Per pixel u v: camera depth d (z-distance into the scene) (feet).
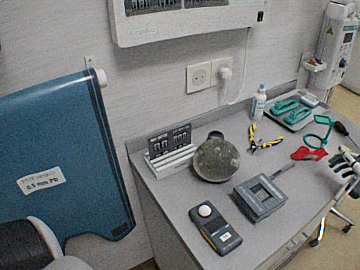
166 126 2.316
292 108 2.768
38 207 1.572
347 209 4.658
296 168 2.004
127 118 2.019
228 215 1.662
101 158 1.672
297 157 2.042
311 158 2.095
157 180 1.953
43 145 1.353
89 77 1.337
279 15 2.324
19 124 1.207
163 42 1.811
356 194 3.241
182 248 1.683
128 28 1.416
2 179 1.285
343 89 9.565
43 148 1.362
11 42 1.209
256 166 2.050
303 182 1.867
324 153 1.975
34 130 1.274
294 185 1.849
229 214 1.668
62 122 1.359
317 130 2.442
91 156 1.619
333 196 1.720
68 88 1.286
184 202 1.770
